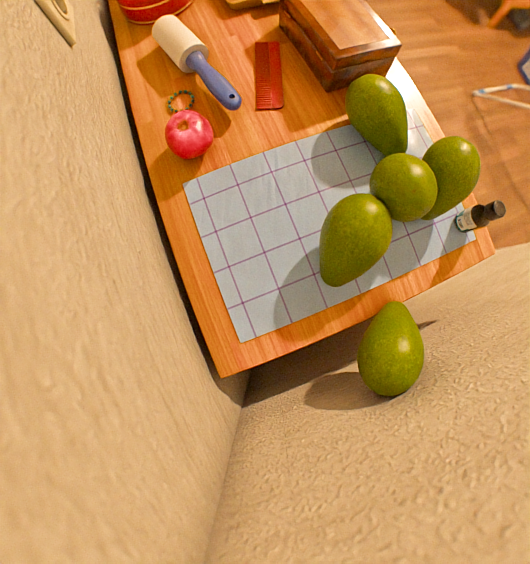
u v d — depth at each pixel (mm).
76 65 234
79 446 105
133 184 330
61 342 124
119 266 225
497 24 1360
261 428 338
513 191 1254
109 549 86
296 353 671
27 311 108
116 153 299
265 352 351
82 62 252
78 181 194
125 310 209
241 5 380
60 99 189
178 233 362
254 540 151
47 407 97
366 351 290
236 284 356
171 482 161
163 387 218
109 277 201
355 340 570
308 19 310
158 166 369
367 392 321
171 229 362
